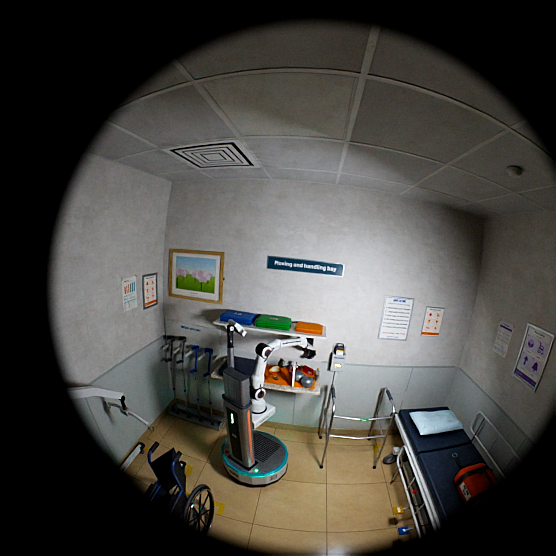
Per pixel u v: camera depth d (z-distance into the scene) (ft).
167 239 7.221
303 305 7.501
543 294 4.006
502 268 5.895
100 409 3.829
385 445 7.675
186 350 7.805
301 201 6.987
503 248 5.850
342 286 7.383
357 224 7.070
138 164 4.458
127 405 5.118
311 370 7.372
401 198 6.898
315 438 8.003
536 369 3.809
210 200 7.000
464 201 5.770
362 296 7.422
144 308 6.400
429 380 7.897
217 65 1.550
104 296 4.486
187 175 6.186
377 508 4.662
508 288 5.544
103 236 4.193
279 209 7.036
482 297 6.920
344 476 6.109
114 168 3.926
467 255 7.127
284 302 7.497
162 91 1.770
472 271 7.211
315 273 7.308
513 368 4.752
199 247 7.256
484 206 5.593
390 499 4.981
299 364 7.834
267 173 6.197
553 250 3.639
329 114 2.784
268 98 2.393
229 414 5.058
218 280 7.395
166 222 7.122
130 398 5.344
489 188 4.117
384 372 7.843
